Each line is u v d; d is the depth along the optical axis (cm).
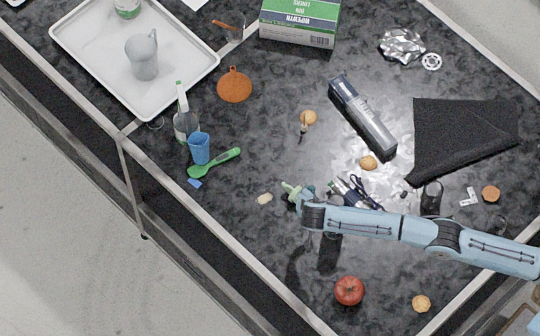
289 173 404.6
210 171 404.3
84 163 472.8
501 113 414.8
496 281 444.8
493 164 407.4
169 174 403.6
